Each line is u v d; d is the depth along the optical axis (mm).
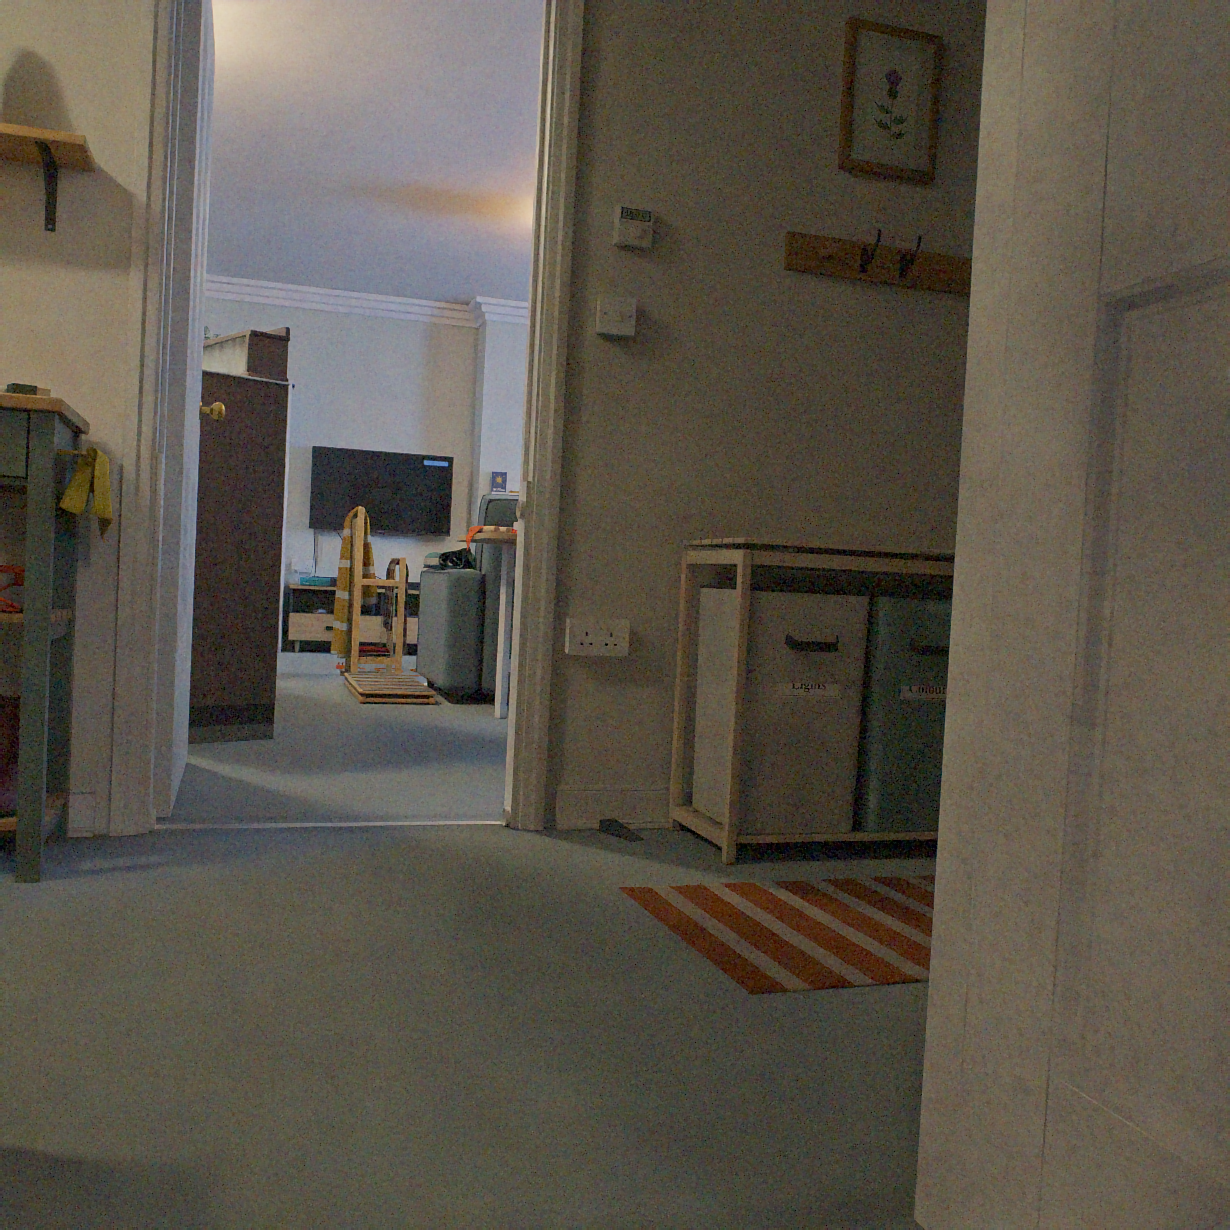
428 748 3880
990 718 935
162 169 2416
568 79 2652
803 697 2502
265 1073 1338
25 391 2034
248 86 4676
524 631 2703
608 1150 1199
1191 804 750
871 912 2143
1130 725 805
